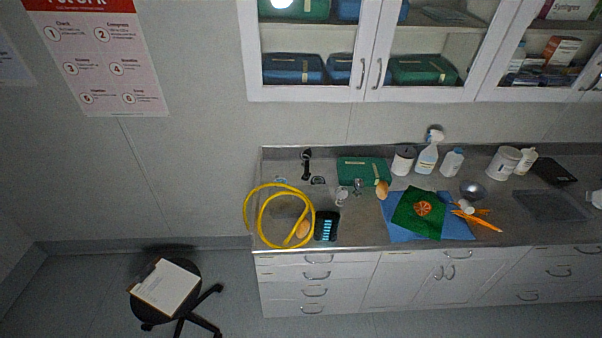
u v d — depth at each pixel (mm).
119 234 2014
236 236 2112
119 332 1707
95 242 2053
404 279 1487
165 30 1146
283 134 1525
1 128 1395
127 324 1742
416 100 1071
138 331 1714
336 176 1524
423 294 1610
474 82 1036
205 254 2137
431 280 1497
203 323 1662
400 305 1716
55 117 1374
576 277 1586
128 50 1186
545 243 1246
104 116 1384
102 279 1959
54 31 1121
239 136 1516
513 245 1240
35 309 1792
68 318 1758
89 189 1705
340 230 1245
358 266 1348
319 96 1035
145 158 1575
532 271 1501
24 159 1528
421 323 1806
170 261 1543
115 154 1544
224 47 1205
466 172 1588
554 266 1476
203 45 1194
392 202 1388
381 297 1621
